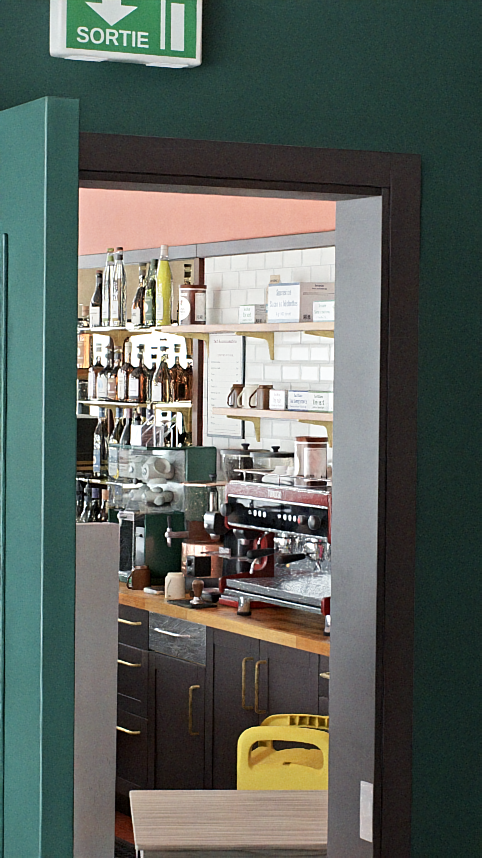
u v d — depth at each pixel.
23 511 2.329
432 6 3.648
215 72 3.460
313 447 7.223
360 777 3.682
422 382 3.665
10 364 2.368
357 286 3.683
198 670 7.697
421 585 3.678
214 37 3.457
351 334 3.702
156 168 3.408
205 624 7.618
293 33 3.524
